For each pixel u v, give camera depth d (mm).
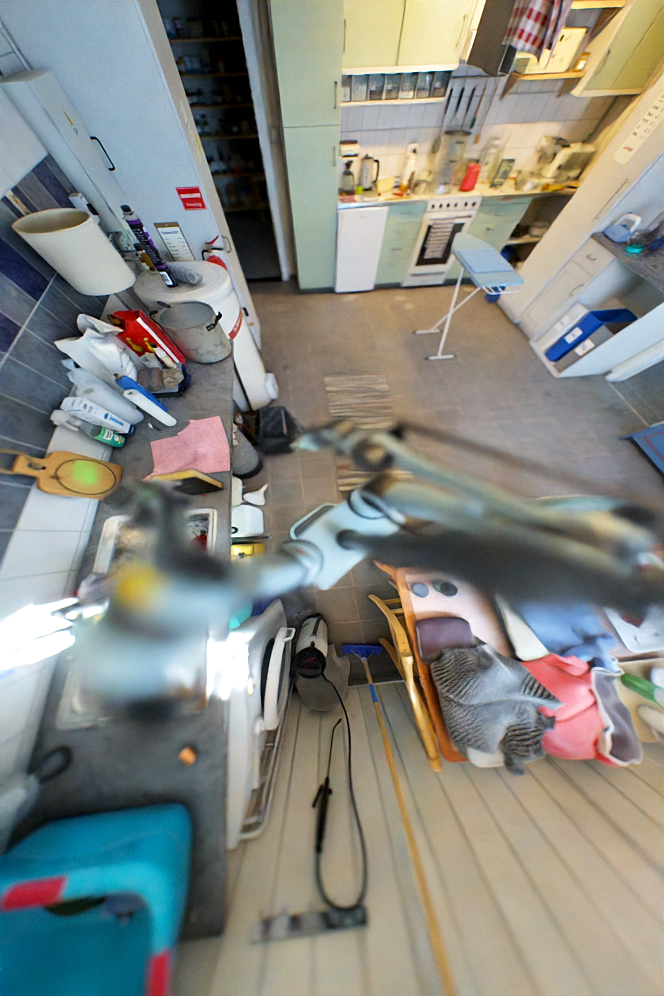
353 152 2055
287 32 1482
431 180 2249
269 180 2349
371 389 2402
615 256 1852
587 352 2167
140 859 489
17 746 642
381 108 2007
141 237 1004
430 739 744
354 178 2193
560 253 2184
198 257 1682
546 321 2429
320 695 1213
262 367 1934
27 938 527
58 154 1014
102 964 487
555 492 1914
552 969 461
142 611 141
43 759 661
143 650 140
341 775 867
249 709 779
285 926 538
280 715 983
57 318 933
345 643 1495
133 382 969
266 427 1888
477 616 78
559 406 2283
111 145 1189
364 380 2456
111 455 1078
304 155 1965
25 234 778
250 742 744
